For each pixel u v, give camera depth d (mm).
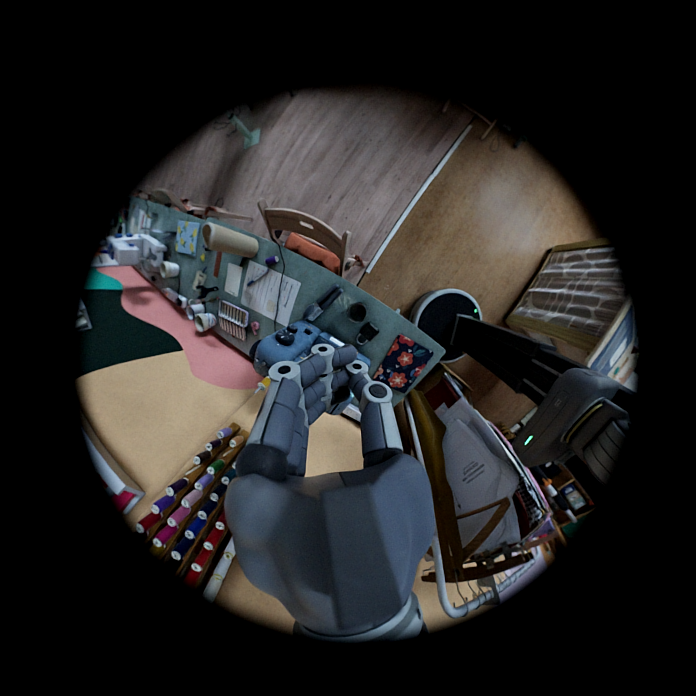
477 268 948
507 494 237
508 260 849
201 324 600
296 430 95
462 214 776
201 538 146
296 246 617
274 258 471
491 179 565
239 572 136
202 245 465
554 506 597
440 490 376
